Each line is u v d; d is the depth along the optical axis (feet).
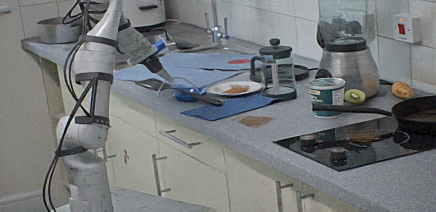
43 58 13.713
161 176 10.641
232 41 12.391
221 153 9.146
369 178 7.294
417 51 9.440
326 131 8.436
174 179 10.335
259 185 8.632
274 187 8.393
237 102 9.575
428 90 9.450
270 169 8.370
